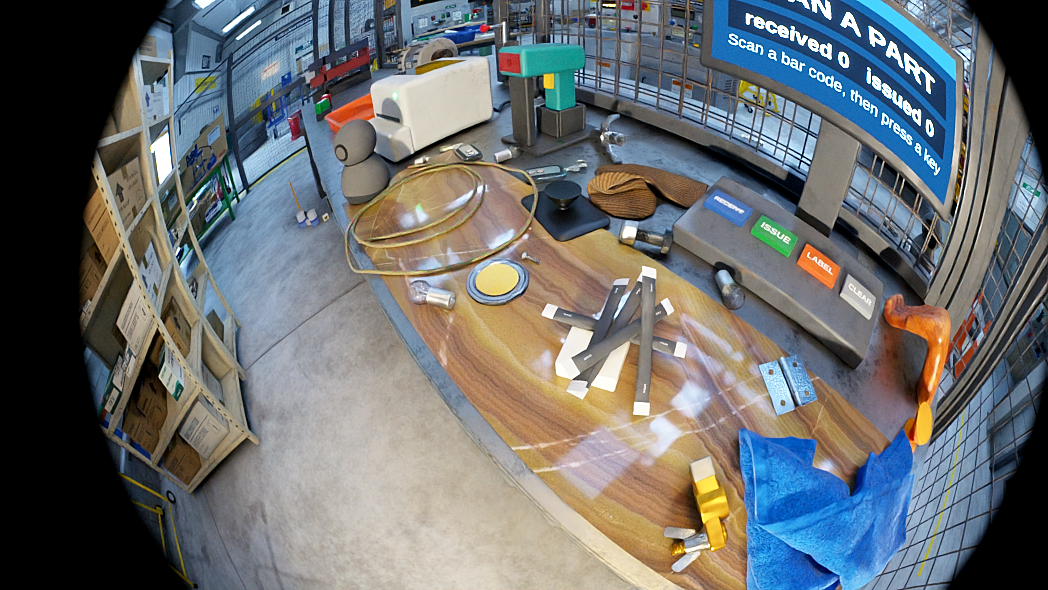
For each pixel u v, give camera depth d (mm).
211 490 459
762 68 295
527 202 416
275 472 858
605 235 381
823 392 237
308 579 476
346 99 1072
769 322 300
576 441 230
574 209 404
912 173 189
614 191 422
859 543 84
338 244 1907
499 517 938
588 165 497
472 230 390
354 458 1024
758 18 249
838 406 224
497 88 830
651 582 151
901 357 245
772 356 270
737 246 336
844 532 102
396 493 955
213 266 1851
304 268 1762
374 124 537
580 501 198
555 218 392
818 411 225
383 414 1177
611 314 267
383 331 1457
